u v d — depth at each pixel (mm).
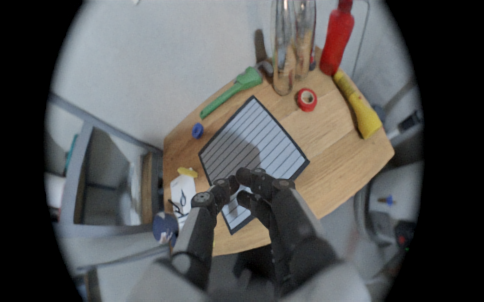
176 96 388
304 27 156
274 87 304
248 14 239
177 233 309
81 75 121
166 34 212
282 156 229
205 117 419
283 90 279
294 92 292
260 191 107
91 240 351
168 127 496
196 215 77
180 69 314
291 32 147
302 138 254
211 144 319
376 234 382
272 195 92
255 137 266
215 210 105
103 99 224
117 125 332
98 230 164
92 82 162
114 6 88
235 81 372
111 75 196
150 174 476
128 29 147
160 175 864
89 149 292
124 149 453
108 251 453
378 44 288
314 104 239
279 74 241
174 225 312
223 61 349
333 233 658
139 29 164
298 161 212
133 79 253
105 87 205
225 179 146
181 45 256
